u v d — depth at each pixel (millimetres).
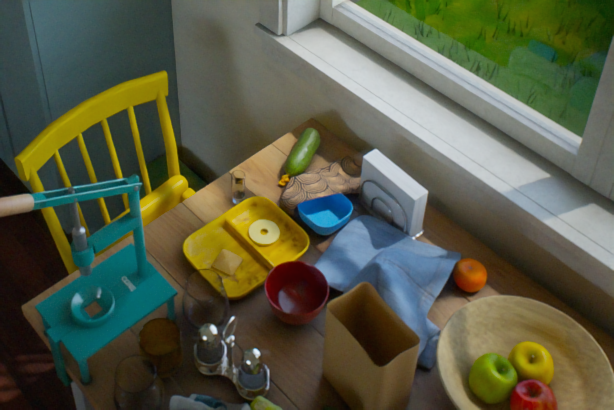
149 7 2472
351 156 1996
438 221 1846
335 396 1549
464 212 1869
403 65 2005
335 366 1519
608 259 1578
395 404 1490
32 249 2761
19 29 2269
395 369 1412
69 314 1608
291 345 1631
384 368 1380
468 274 1686
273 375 1585
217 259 1782
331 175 1925
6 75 2554
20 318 2565
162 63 2618
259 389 1520
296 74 2139
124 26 2442
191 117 2726
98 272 1679
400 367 1419
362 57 2051
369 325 1556
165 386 1577
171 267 1781
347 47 2083
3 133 2812
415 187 1756
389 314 1470
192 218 1879
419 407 1526
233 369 1574
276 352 1621
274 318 1678
